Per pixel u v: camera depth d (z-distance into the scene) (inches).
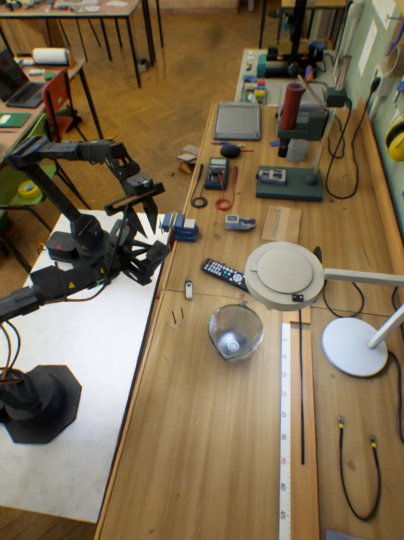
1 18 132.45
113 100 140.71
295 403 31.86
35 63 95.97
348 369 33.28
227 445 30.47
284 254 26.16
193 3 194.37
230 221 45.42
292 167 52.43
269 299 24.03
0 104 84.41
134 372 36.48
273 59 84.63
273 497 27.94
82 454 31.84
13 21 157.77
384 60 55.13
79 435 32.87
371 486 28.02
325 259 42.58
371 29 63.60
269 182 50.41
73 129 128.49
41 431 32.96
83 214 41.35
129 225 26.73
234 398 32.92
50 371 36.62
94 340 38.96
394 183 46.28
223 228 46.83
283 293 24.22
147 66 157.31
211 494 28.30
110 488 28.98
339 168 53.35
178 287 41.24
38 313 41.61
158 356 35.98
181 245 45.36
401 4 27.25
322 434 30.58
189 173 108.26
